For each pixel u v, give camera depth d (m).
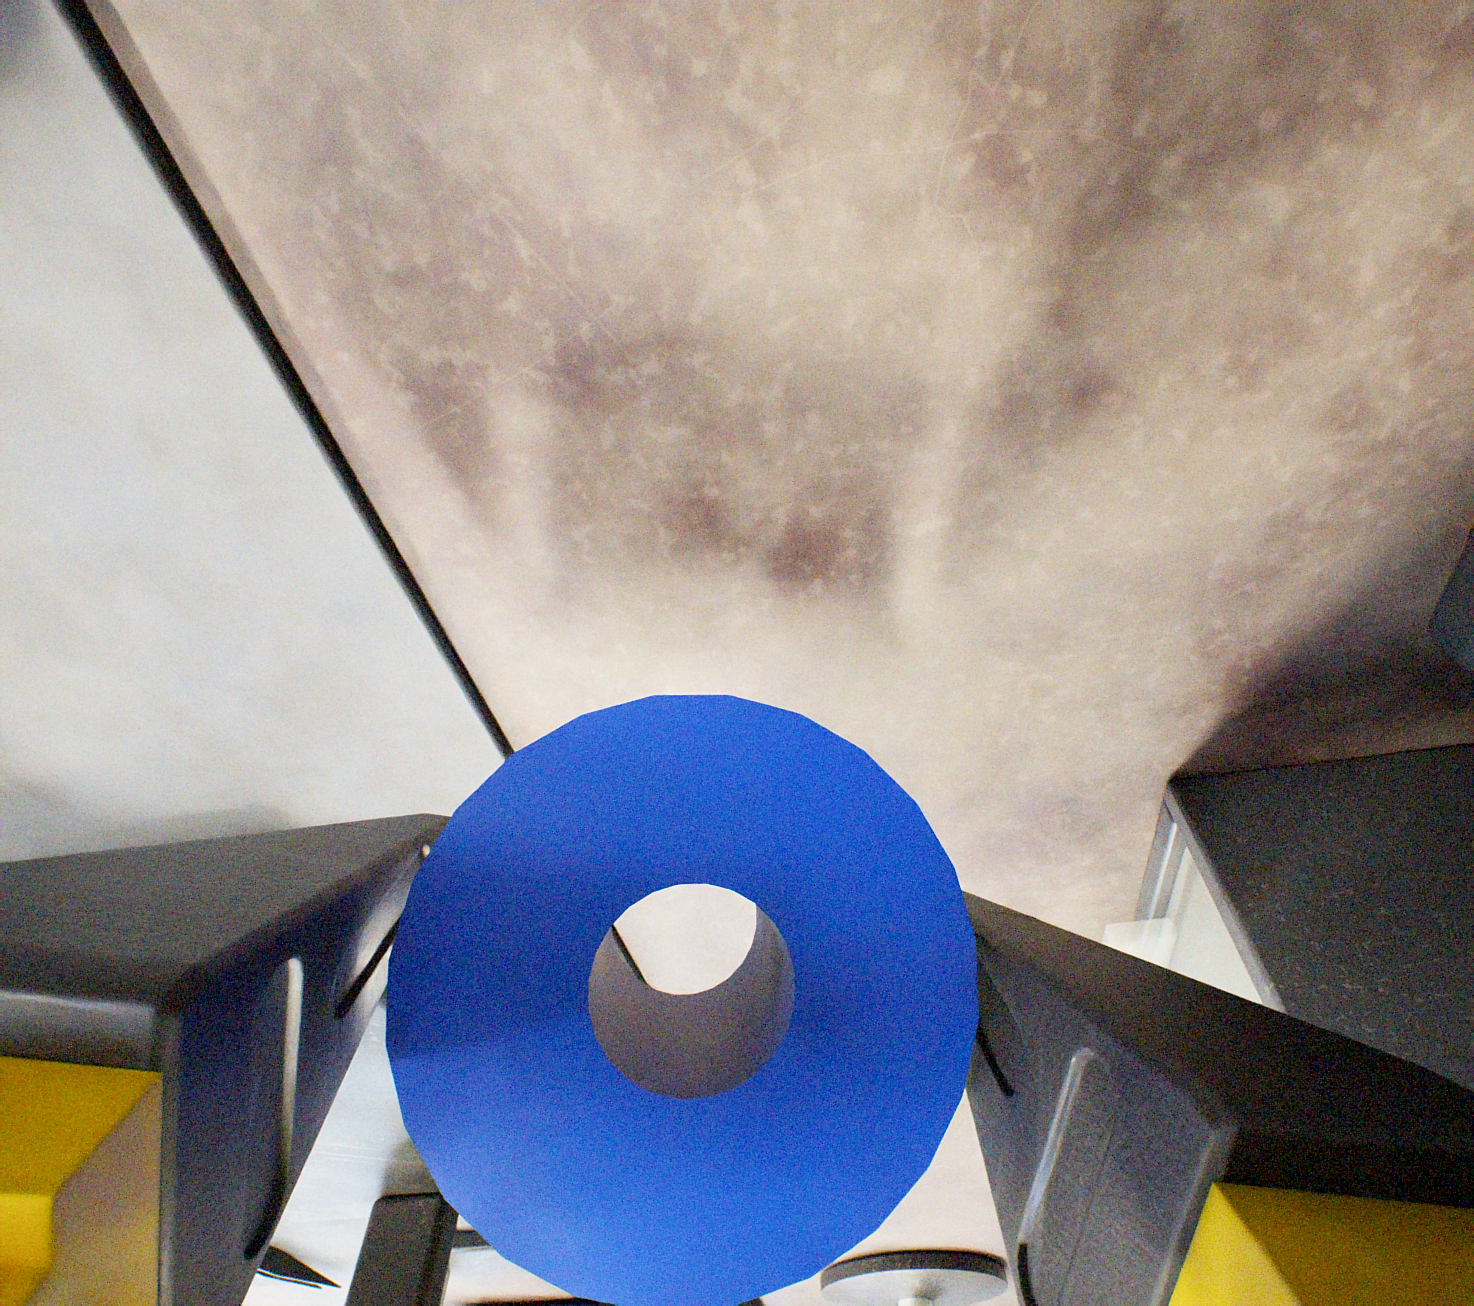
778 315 0.098
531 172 0.088
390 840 0.087
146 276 0.091
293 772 0.149
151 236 0.089
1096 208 0.090
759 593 0.126
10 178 0.085
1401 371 0.103
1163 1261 0.054
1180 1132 0.055
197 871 0.066
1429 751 0.150
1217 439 0.109
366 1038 0.197
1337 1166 0.052
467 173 0.088
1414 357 0.102
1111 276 0.095
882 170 0.088
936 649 0.134
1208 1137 0.052
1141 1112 0.059
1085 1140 0.066
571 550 0.120
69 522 0.113
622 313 0.097
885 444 0.109
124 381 0.100
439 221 0.091
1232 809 0.149
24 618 0.124
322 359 0.101
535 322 0.098
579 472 0.112
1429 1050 0.116
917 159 0.087
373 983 0.081
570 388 0.104
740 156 0.087
